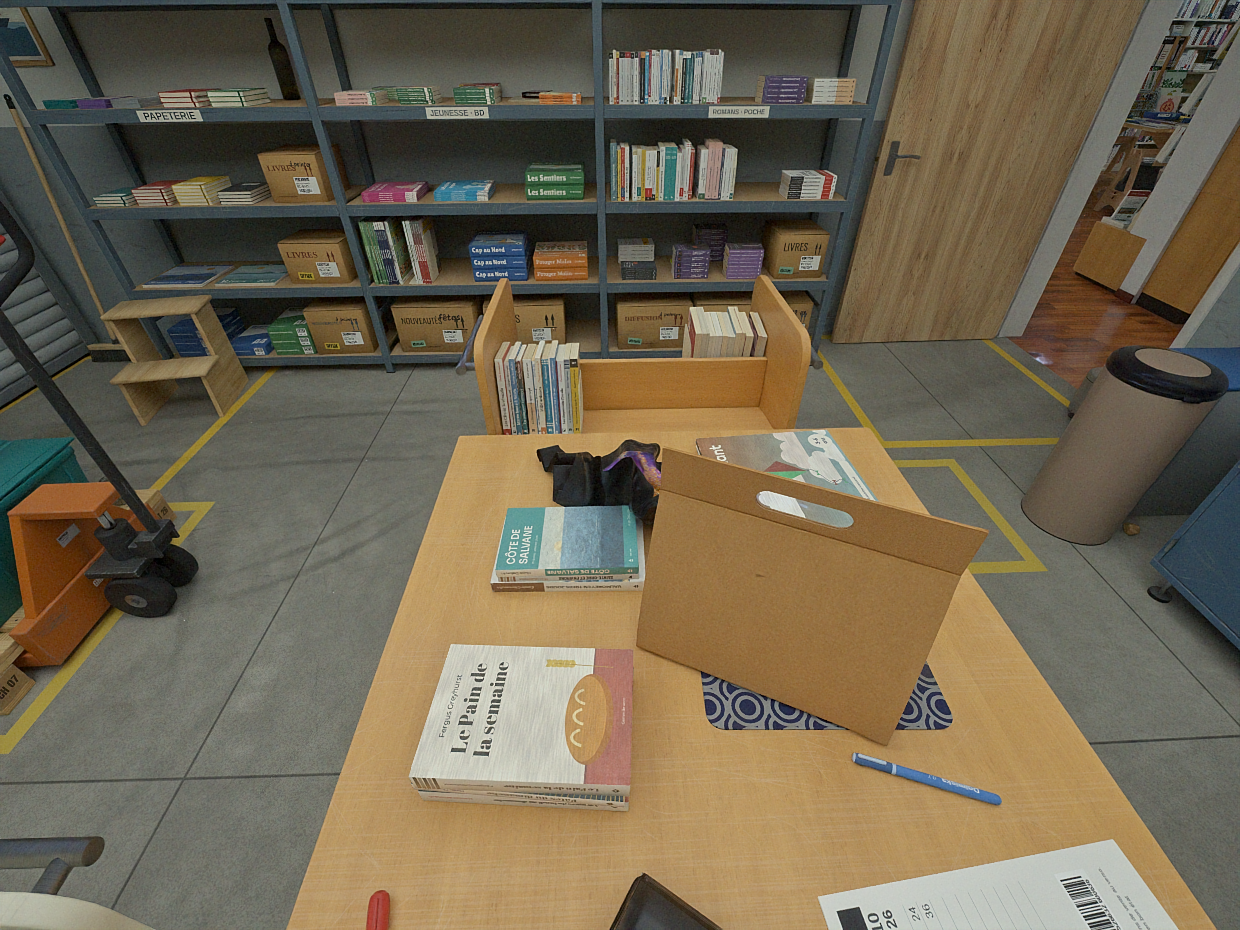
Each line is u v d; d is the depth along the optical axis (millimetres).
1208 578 1598
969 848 502
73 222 2876
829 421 2629
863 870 489
